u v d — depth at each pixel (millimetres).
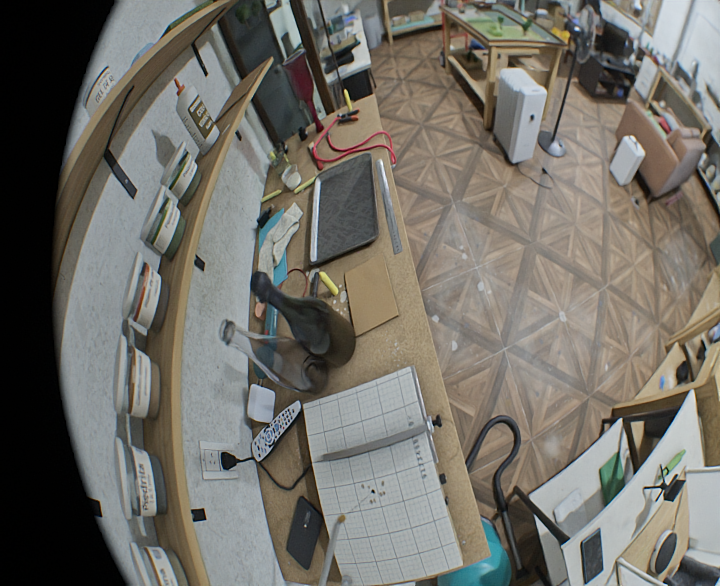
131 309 132
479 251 1576
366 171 721
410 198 1784
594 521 402
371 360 507
